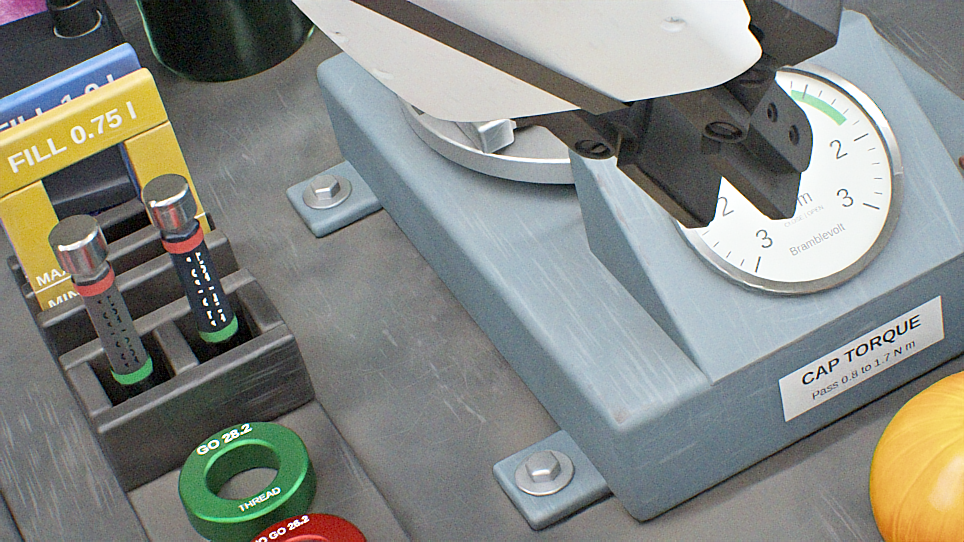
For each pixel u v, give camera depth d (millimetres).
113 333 815
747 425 778
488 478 819
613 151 552
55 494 861
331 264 933
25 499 863
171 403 821
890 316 782
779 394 777
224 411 835
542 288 809
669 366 764
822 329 769
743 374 763
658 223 771
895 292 776
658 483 773
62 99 854
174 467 839
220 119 1031
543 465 798
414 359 877
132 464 828
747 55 485
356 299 912
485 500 811
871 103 786
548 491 795
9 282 970
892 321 783
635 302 793
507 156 837
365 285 918
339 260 934
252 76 1053
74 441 882
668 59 486
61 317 868
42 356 927
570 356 779
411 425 849
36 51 981
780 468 793
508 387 854
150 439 826
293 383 843
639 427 753
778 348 764
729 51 481
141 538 833
